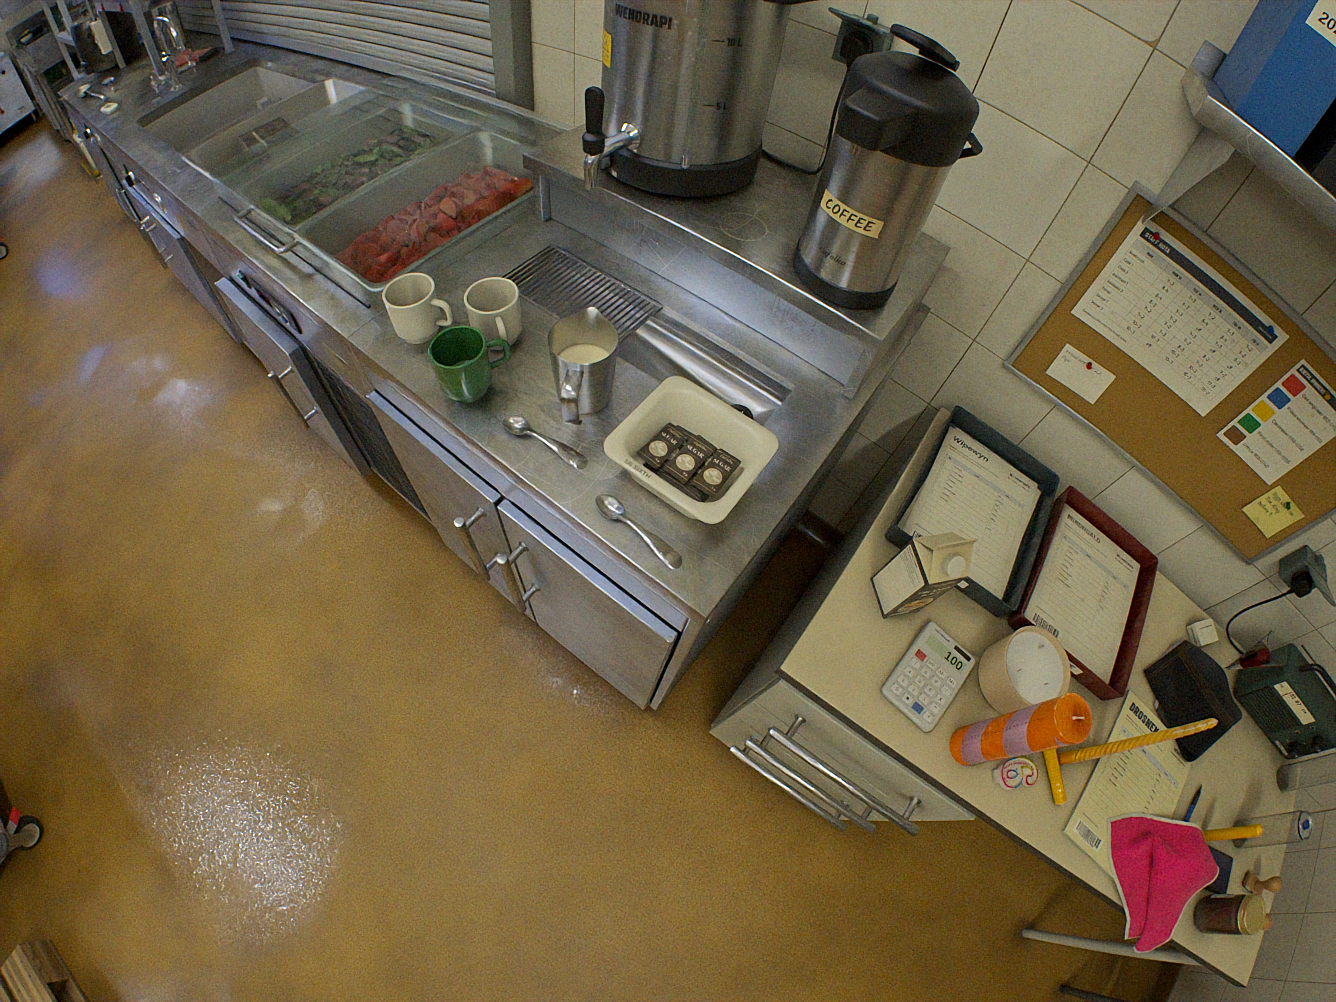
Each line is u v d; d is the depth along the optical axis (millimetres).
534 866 1277
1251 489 733
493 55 1084
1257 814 713
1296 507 676
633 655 976
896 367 1153
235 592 1514
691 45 616
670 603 730
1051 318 835
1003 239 814
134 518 1578
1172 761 762
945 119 493
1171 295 660
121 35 1541
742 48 627
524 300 910
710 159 775
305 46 1442
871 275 696
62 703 1254
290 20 1378
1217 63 409
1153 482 897
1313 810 967
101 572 1473
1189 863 619
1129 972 1147
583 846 1312
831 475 1538
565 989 1136
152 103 1355
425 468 1001
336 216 1020
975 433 1036
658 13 586
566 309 980
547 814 1341
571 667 1526
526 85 1148
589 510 741
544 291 926
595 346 797
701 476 741
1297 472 646
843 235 661
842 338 817
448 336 765
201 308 2047
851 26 674
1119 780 747
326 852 1222
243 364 1915
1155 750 771
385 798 1311
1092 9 477
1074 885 1295
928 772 755
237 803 1239
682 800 1387
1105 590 900
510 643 1541
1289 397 597
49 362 1864
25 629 1330
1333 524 641
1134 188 599
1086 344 819
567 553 833
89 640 1364
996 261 850
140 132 1242
